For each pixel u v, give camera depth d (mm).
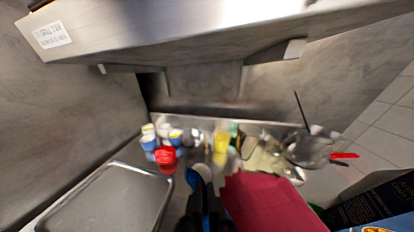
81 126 337
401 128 311
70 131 313
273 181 275
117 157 417
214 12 91
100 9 120
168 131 499
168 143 480
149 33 117
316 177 297
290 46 140
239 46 168
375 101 367
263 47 190
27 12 230
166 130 490
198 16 96
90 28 137
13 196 231
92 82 357
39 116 256
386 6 70
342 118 427
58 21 146
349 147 429
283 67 401
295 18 81
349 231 169
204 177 309
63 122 297
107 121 416
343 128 445
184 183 304
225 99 541
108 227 224
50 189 283
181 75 544
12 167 227
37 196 262
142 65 403
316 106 433
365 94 369
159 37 116
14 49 219
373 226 146
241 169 321
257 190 260
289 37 133
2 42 206
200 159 382
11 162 225
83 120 341
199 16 96
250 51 227
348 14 79
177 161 380
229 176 306
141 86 671
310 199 250
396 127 320
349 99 390
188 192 280
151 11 106
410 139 296
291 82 417
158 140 506
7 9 209
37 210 264
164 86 591
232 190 270
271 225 200
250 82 463
